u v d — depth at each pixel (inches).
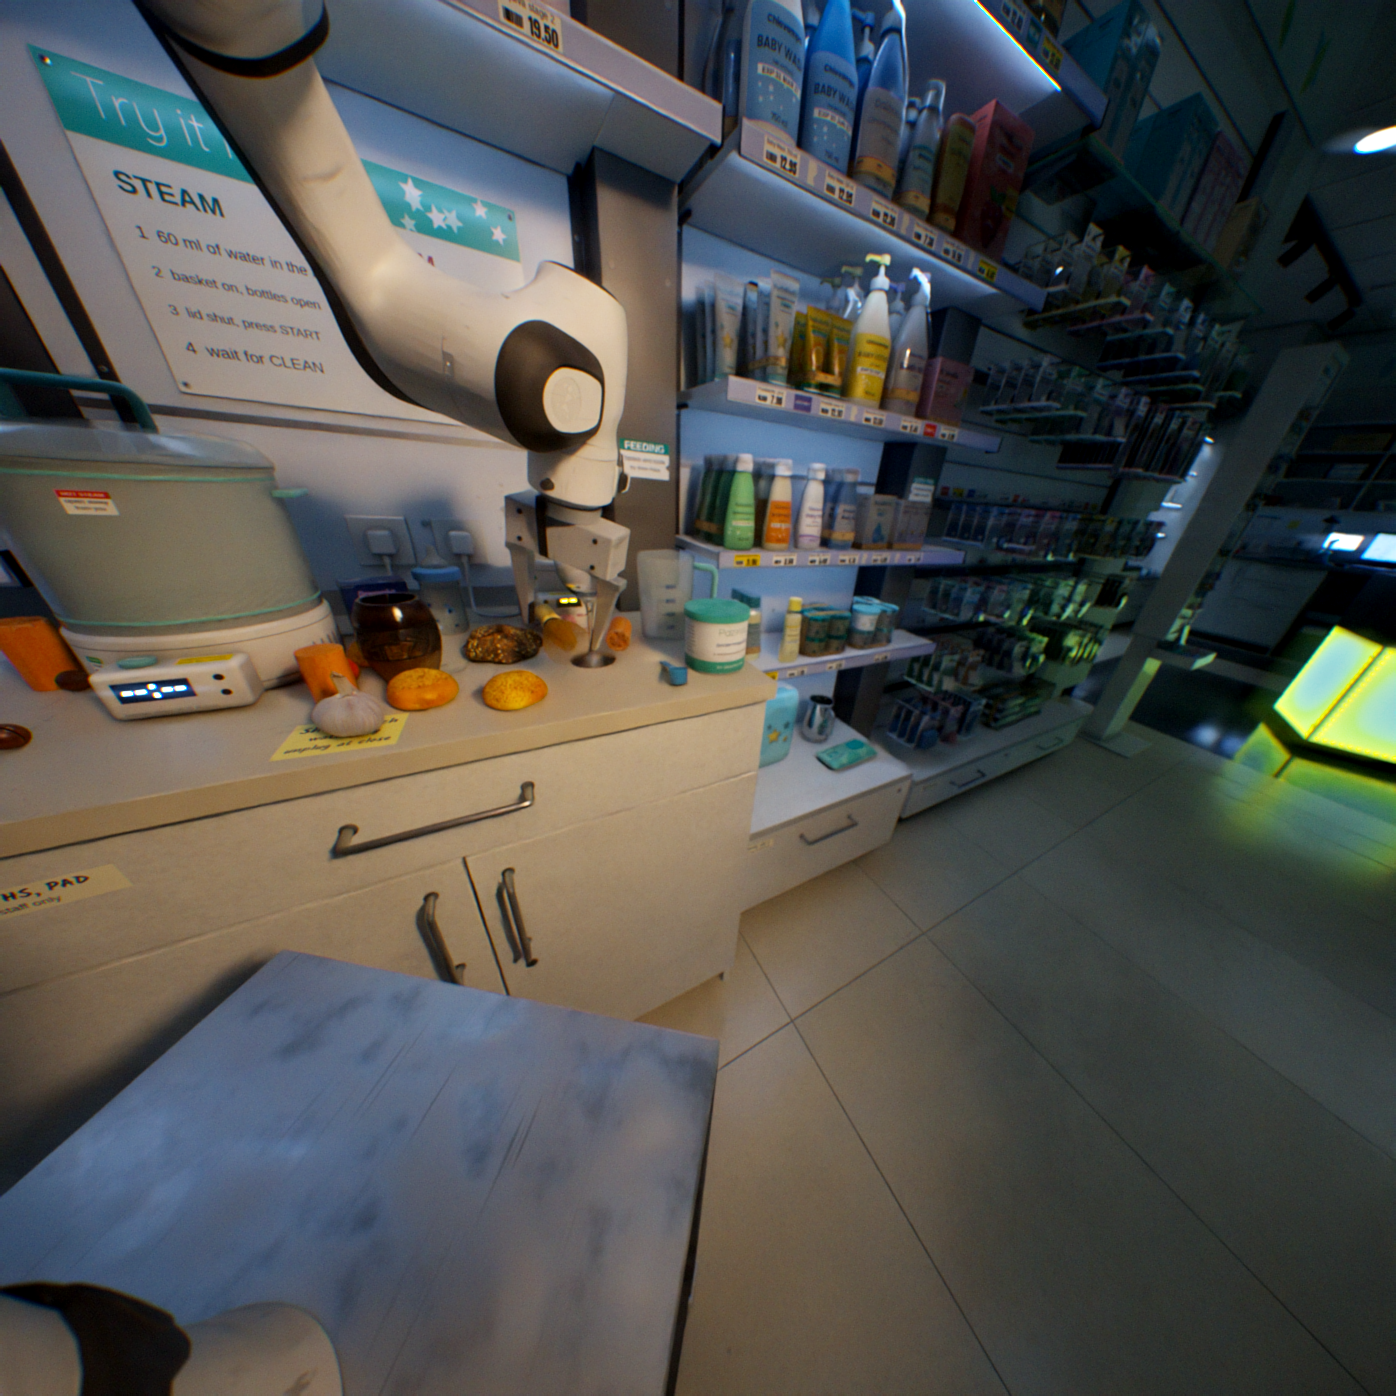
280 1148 9.99
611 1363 7.93
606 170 24.61
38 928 14.68
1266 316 150.48
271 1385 6.68
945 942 49.51
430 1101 10.93
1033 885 58.03
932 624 66.74
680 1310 21.70
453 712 20.10
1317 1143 35.94
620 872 27.83
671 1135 10.73
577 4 22.69
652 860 28.88
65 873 14.40
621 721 21.80
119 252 20.35
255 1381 6.53
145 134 19.42
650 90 20.09
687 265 31.64
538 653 27.14
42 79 17.85
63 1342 4.73
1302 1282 29.21
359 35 18.67
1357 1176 34.29
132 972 16.64
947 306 39.62
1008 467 59.08
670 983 37.08
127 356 21.81
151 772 15.00
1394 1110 38.46
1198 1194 32.63
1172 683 134.53
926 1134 34.43
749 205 27.74
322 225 10.29
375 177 23.00
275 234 22.24
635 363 29.38
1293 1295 28.68
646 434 31.65
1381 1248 30.91
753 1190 30.94
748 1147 32.92
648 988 35.67
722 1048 38.51
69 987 15.85
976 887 56.95
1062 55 28.85
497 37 18.20
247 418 24.56
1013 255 44.46
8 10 17.10
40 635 18.34
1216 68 47.03
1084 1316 27.25
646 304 28.25
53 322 20.43
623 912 29.76
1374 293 130.37
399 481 28.99
